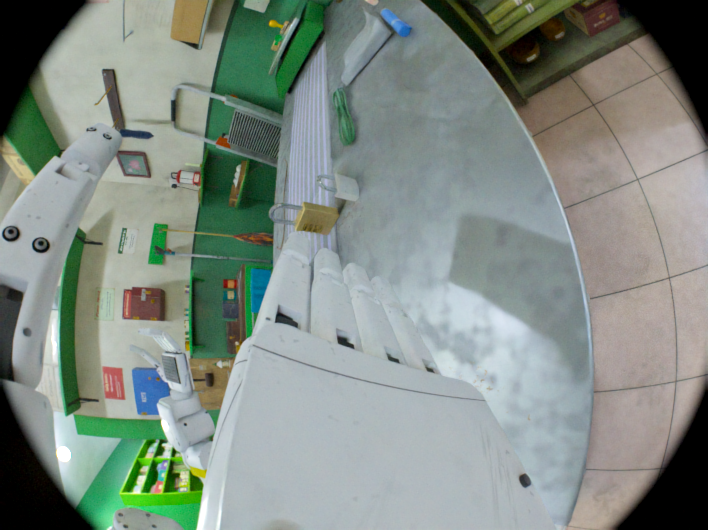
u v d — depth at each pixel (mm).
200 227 1605
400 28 200
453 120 167
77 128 625
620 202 438
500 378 125
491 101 135
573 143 561
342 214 311
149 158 1133
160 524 178
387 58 245
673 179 255
